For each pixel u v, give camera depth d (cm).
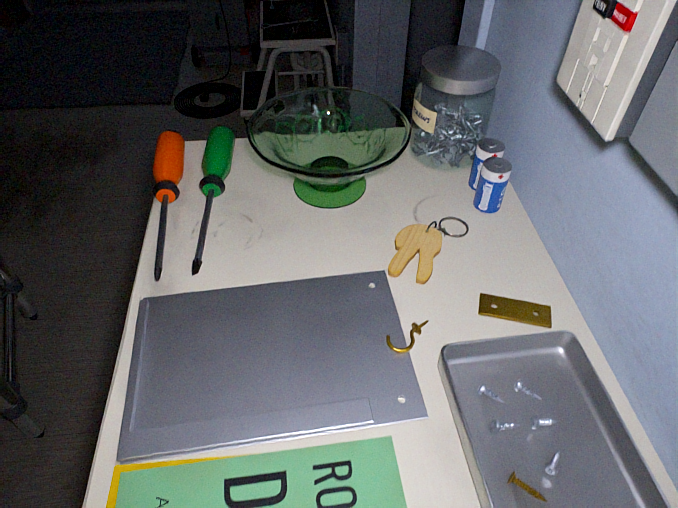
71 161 198.3
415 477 31.5
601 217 36.9
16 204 180.4
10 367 115.7
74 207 179.5
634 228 33.4
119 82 241.1
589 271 39.0
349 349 37.7
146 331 38.8
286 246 45.5
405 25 152.2
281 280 42.7
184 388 35.5
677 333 30.2
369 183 51.8
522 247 45.5
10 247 165.6
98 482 31.2
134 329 39.1
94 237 169.0
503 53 51.6
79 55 260.5
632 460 31.1
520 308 40.2
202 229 44.7
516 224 47.6
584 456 32.3
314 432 33.3
